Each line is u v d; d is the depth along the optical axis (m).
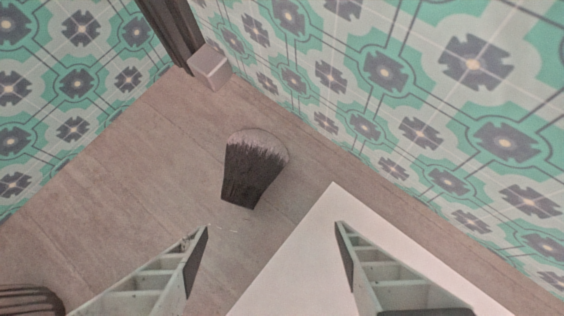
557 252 0.184
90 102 0.275
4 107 0.223
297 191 0.269
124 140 0.299
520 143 0.139
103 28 0.245
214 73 0.290
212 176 0.279
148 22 0.271
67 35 0.228
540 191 0.154
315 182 0.270
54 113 0.255
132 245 0.263
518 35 0.104
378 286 0.119
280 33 0.201
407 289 0.119
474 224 0.225
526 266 0.222
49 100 0.245
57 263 0.262
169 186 0.279
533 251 0.200
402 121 0.186
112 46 0.260
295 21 0.180
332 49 0.177
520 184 0.160
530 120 0.126
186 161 0.286
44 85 0.236
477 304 0.228
